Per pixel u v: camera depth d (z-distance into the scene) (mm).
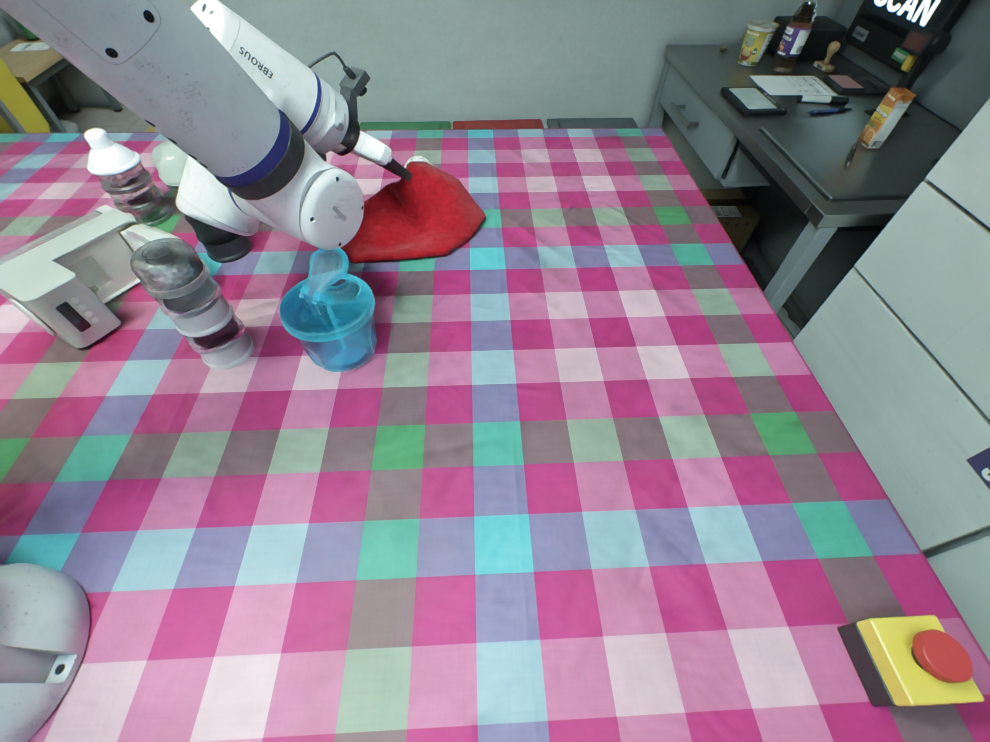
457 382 667
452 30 1493
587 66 1607
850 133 1128
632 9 1484
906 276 849
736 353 709
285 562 507
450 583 495
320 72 1560
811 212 947
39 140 1119
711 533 533
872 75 1502
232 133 411
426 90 1629
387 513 543
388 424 621
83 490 557
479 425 622
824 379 1059
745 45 1400
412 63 1559
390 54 1534
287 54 579
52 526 529
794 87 1328
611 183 1024
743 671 448
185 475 571
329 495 556
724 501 558
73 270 707
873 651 427
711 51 1518
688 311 767
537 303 775
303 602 482
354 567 504
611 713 426
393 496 557
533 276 819
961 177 748
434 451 596
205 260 836
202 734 413
